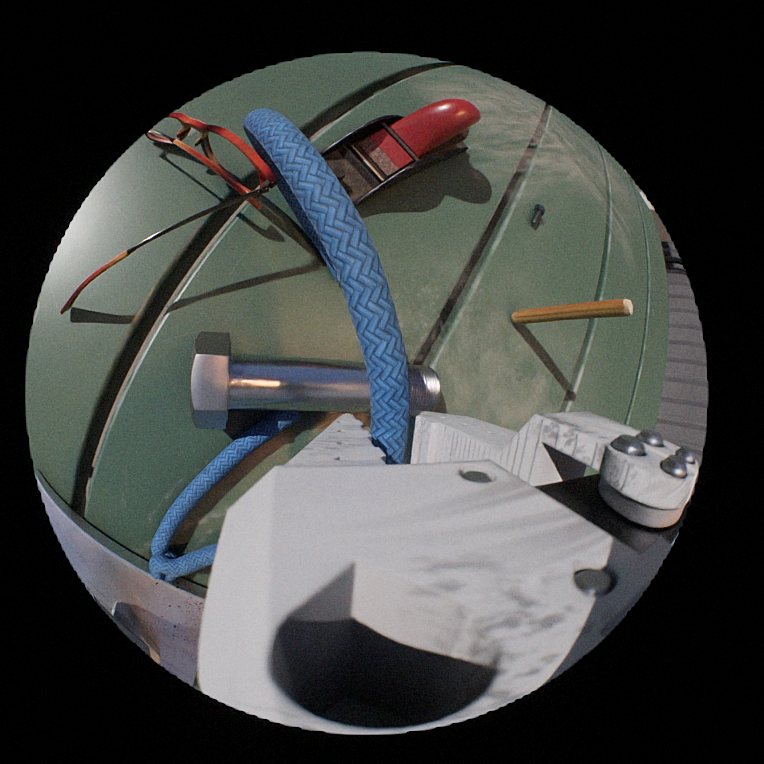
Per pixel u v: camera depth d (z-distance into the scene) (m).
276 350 0.171
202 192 0.146
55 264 0.107
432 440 0.089
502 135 0.221
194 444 0.158
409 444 0.101
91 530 0.127
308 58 0.145
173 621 0.139
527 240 0.232
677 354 1.219
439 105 0.140
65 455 0.126
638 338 0.325
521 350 0.234
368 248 0.068
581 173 0.274
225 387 0.127
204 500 0.162
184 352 0.153
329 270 0.177
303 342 0.176
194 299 0.152
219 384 0.125
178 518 0.146
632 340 0.316
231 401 0.137
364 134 0.164
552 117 0.264
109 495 0.139
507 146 0.223
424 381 0.174
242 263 0.160
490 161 0.215
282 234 0.166
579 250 0.262
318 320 0.178
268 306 0.167
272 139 0.061
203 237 0.161
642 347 0.340
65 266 0.114
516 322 0.222
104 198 0.118
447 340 0.209
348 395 0.156
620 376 0.304
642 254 0.345
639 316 0.327
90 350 0.131
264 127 0.062
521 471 0.055
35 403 0.112
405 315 0.196
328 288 0.178
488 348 0.222
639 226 0.355
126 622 0.111
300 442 0.179
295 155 0.061
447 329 0.213
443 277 0.204
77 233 0.113
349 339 0.185
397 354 0.078
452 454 0.082
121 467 0.143
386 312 0.073
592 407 0.281
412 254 0.195
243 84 0.135
